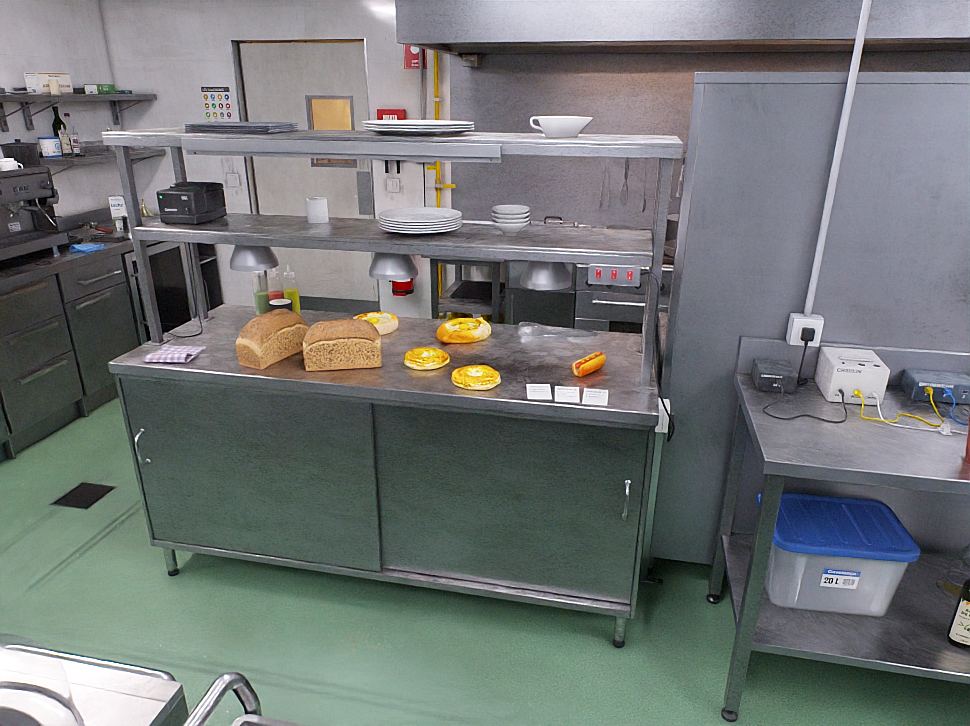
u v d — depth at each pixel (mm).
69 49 4323
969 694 2136
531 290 3880
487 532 2258
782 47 3657
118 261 4033
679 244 2130
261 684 2159
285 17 4310
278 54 4459
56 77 4000
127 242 4076
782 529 2021
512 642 2329
